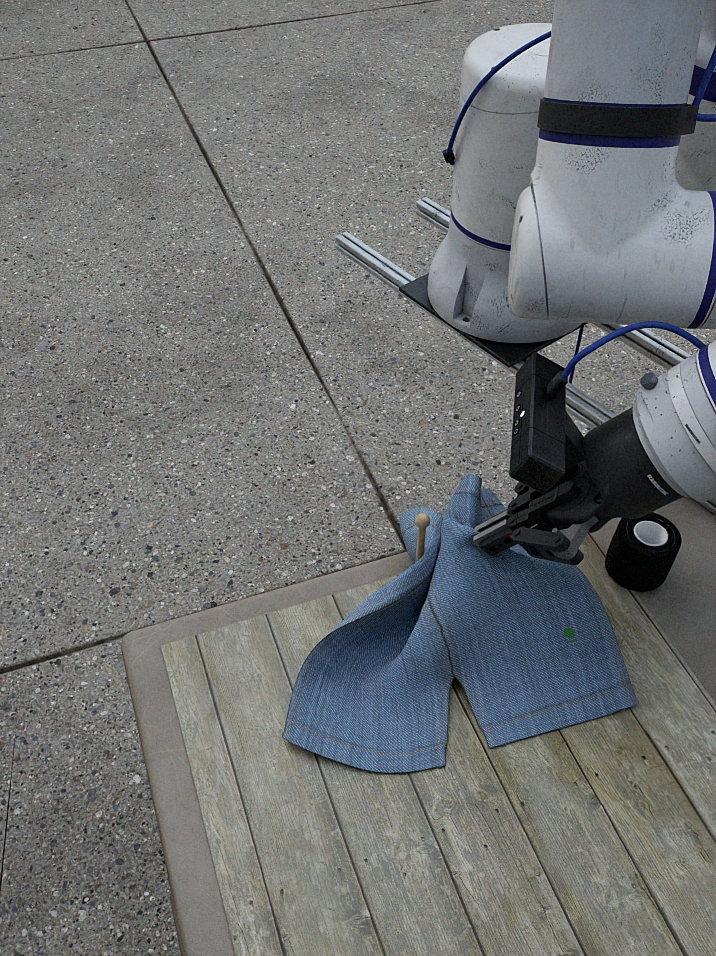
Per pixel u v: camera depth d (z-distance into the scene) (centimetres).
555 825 68.1
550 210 65.1
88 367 191.0
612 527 88.4
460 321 105.2
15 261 218.4
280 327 200.3
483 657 75.5
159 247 222.5
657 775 70.8
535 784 70.3
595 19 59.3
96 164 251.0
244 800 69.5
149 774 71.8
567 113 62.2
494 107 88.3
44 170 248.7
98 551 156.8
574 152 62.9
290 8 329.1
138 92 282.1
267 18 322.8
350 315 203.2
